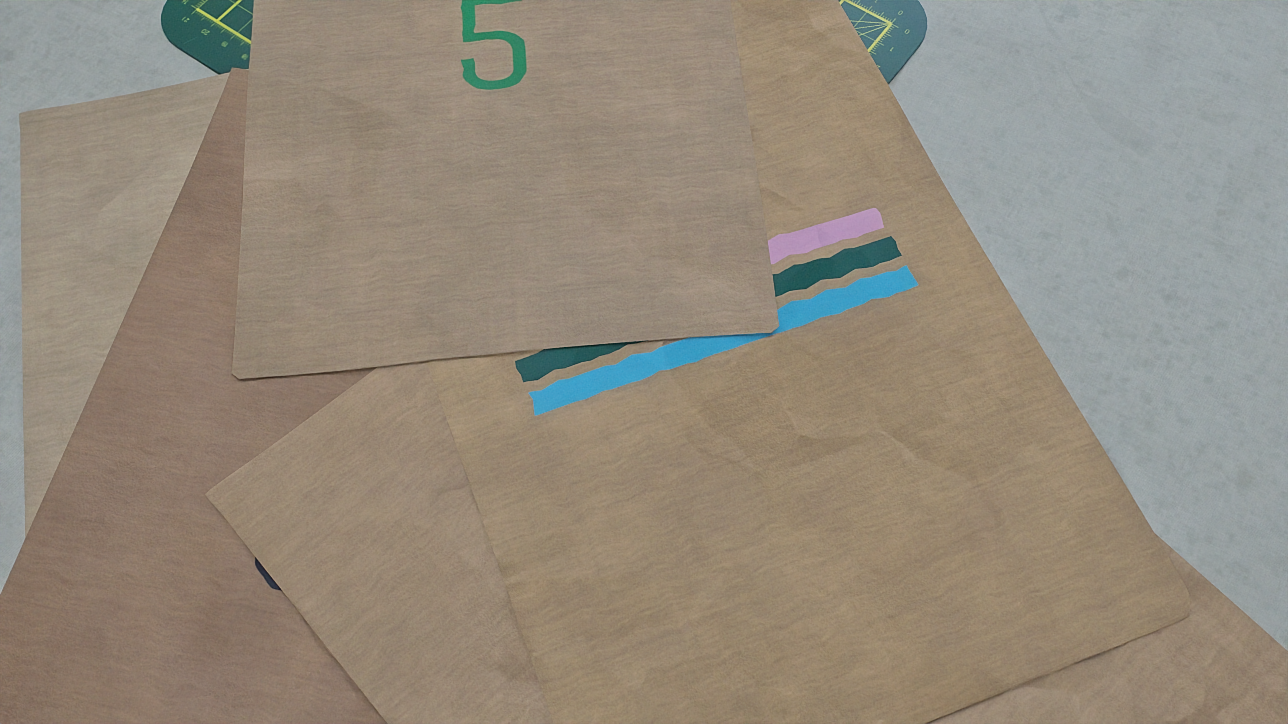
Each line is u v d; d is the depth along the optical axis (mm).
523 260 572
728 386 548
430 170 595
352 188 593
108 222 594
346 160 600
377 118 609
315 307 569
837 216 584
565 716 488
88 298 576
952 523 521
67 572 520
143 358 561
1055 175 596
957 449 534
